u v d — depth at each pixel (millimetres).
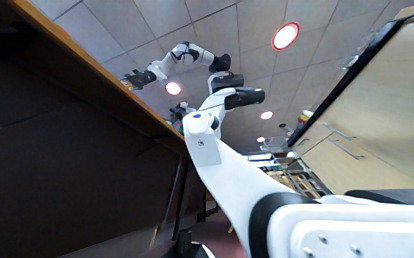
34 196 313
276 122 2972
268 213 121
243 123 3015
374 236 85
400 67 320
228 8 1139
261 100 532
